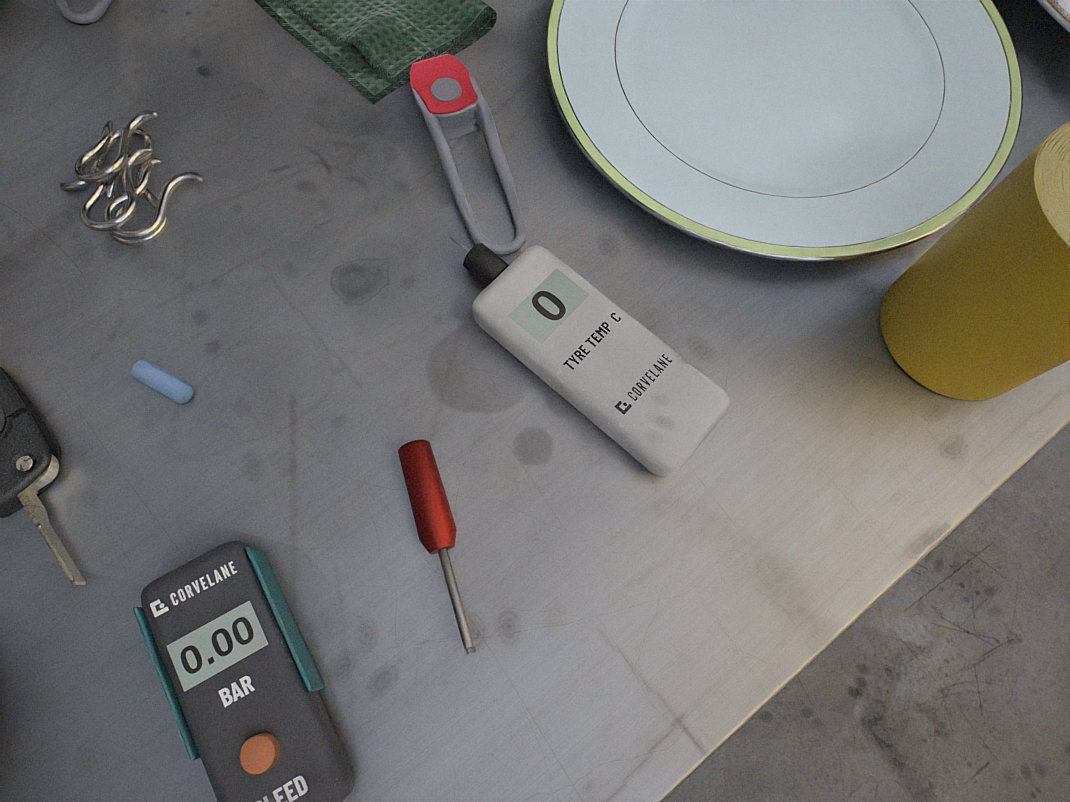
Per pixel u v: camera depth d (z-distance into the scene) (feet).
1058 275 0.875
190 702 0.935
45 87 1.347
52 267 1.224
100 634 1.032
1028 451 1.159
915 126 1.325
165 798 0.965
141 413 1.142
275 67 1.377
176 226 1.257
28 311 1.196
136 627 1.036
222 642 0.957
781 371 1.195
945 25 1.386
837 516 1.116
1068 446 4.287
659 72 1.357
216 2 1.427
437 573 1.072
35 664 1.016
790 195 1.255
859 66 1.374
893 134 1.323
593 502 1.113
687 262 1.259
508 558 1.081
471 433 1.145
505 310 1.132
